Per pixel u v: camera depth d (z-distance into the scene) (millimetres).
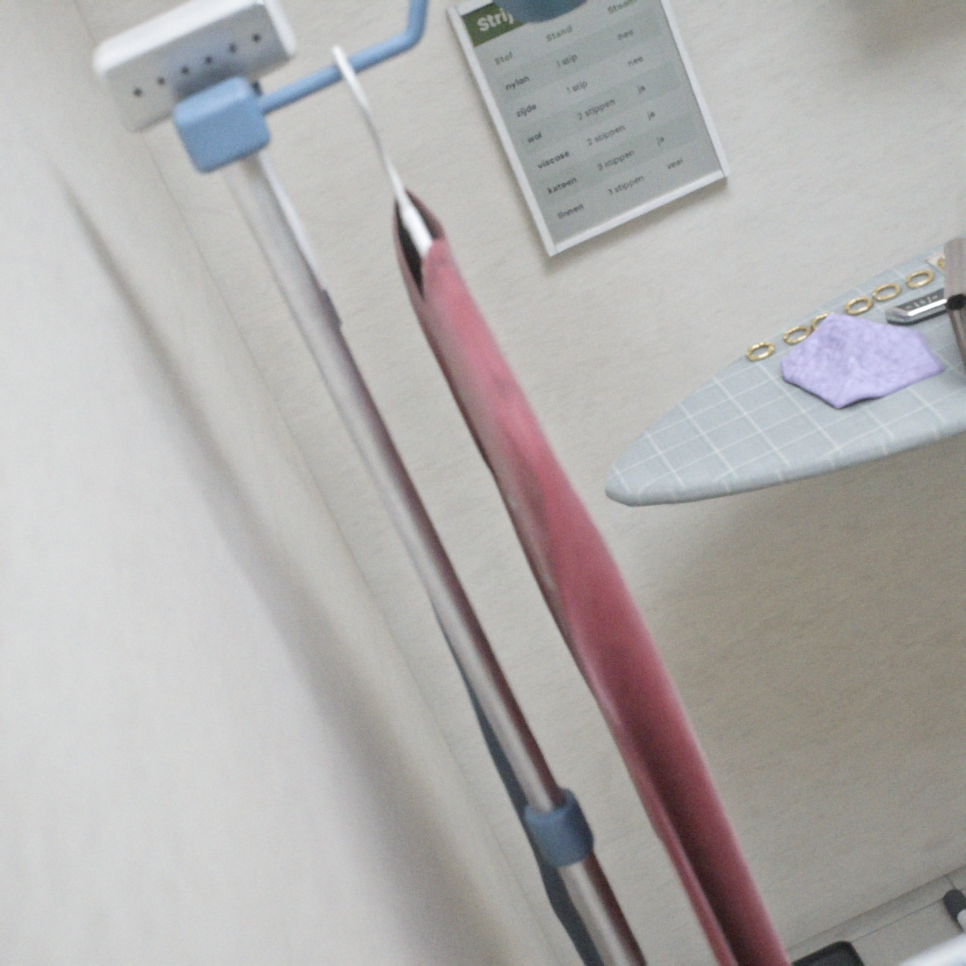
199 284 1802
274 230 1111
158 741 764
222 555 1165
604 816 2363
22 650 627
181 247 1791
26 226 1003
